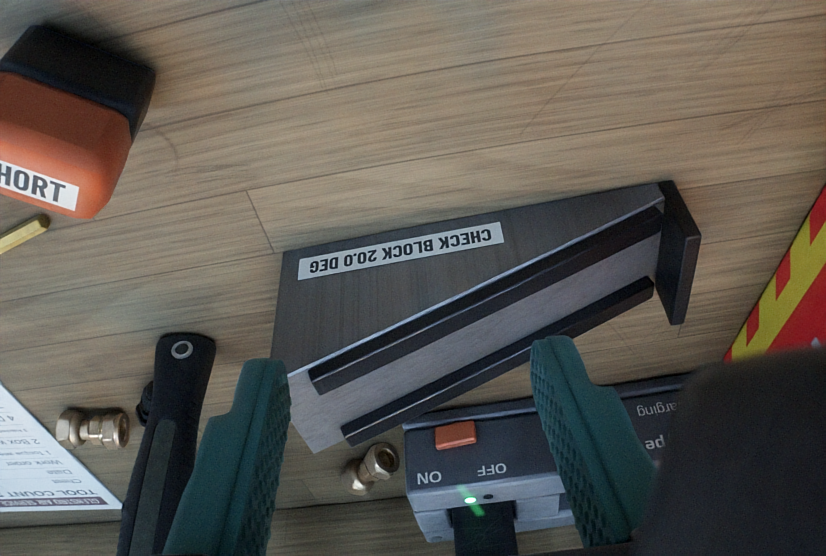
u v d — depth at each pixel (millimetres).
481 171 284
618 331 378
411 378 297
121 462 480
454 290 274
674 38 237
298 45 235
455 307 270
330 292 289
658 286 322
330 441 306
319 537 528
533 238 284
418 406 303
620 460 123
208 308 346
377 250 300
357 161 277
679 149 278
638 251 303
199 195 286
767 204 305
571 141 273
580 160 281
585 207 290
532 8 227
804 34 235
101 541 557
